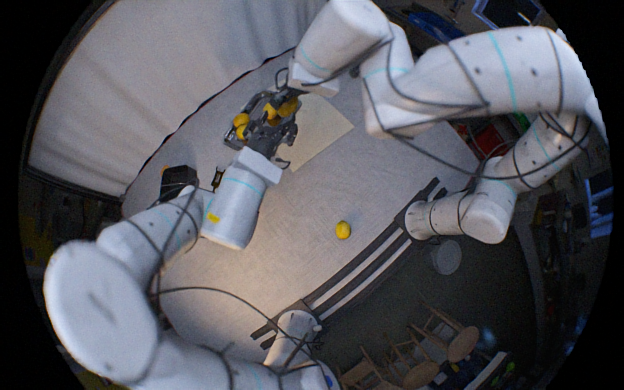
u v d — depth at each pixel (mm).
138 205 748
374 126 245
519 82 69
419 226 578
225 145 785
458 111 160
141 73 421
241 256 686
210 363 110
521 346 941
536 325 910
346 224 650
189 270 676
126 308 63
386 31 167
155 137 751
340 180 733
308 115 793
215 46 601
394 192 716
